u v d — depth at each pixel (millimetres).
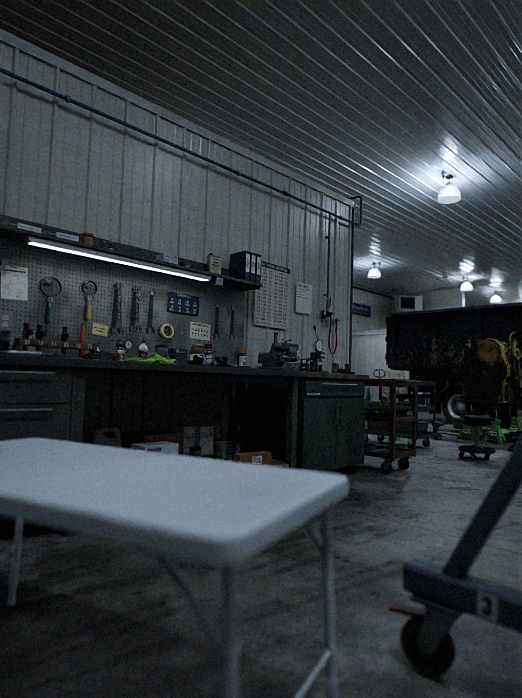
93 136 3340
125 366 2644
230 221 4210
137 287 3476
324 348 5134
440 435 7477
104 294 3336
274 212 4632
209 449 3619
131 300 3481
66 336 2936
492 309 9883
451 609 1312
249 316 4348
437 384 11347
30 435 2315
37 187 3084
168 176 3790
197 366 2987
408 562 1431
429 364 10771
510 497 1249
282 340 4676
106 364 2566
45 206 3121
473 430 7508
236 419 3733
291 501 962
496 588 1266
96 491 993
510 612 1209
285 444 3919
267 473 1245
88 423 3290
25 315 2969
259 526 803
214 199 4107
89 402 3298
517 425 8011
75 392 2496
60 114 3201
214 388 4073
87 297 3199
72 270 3181
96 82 3361
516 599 1208
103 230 3398
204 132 4024
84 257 3240
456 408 10472
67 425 2441
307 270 4961
